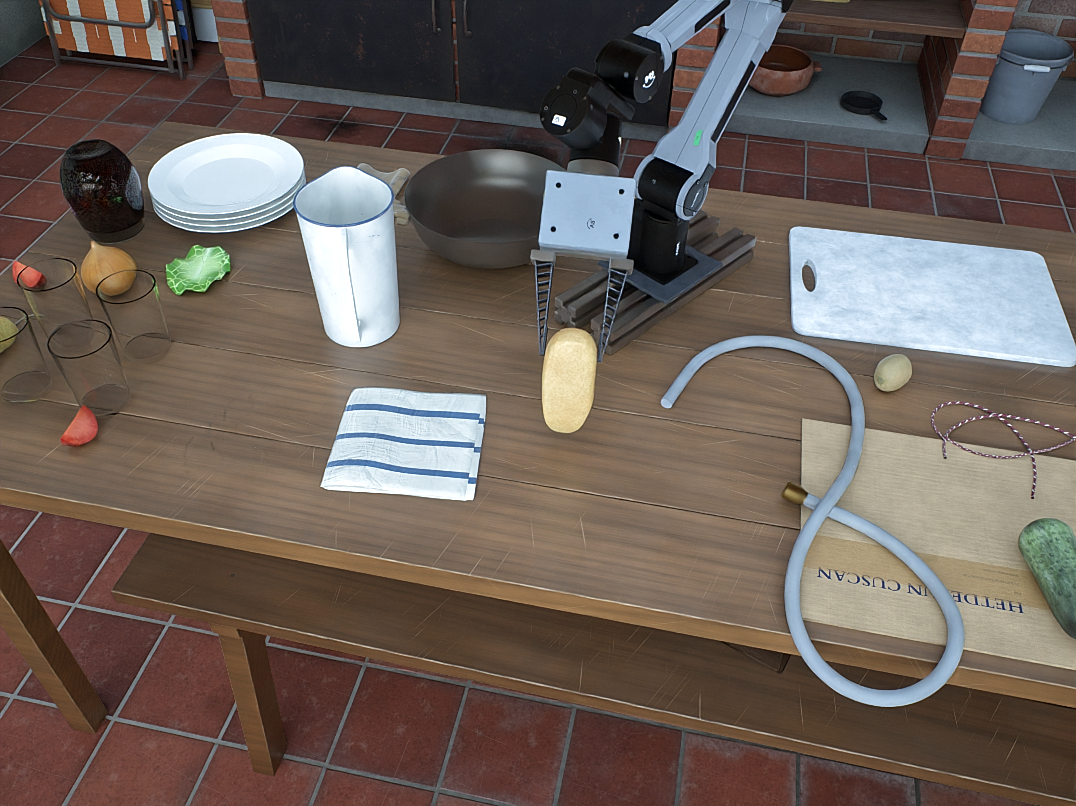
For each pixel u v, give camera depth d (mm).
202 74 3524
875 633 956
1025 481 1103
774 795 1590
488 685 1729
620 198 1031
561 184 1035
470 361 1247
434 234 1310
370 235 1143
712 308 1337
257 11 3161
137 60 3602
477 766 1618
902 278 1378
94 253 1298
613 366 1244
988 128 3166
